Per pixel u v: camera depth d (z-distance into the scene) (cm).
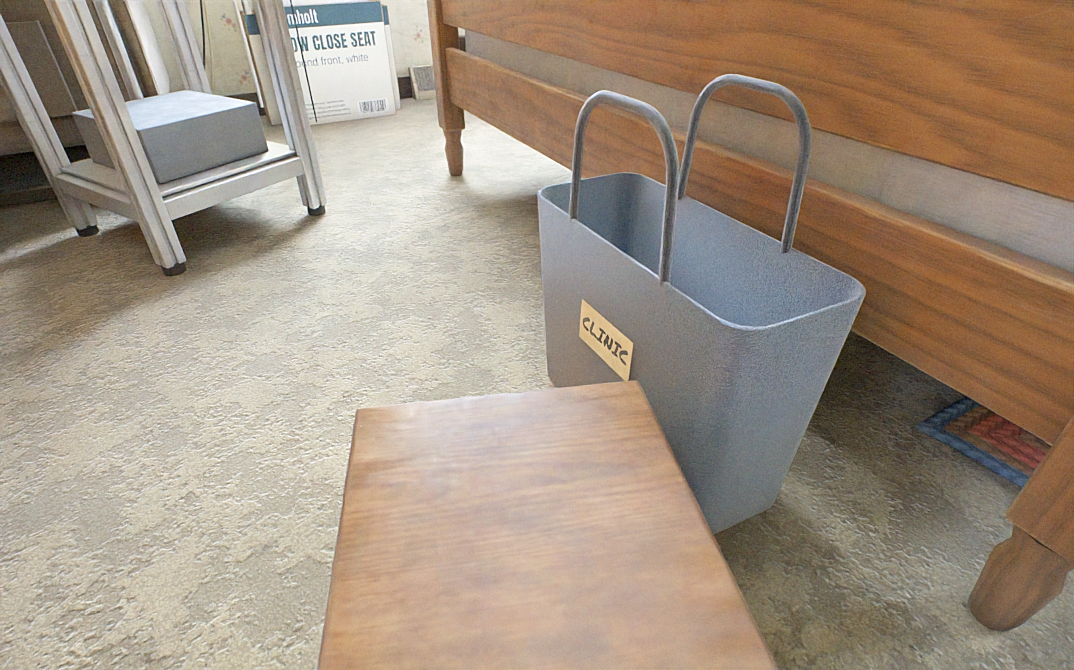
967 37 42.1
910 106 46.9
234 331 95.5
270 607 55.5
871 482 66.4
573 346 71.6
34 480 69.5
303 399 80.8
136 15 142.8
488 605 33.1
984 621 52.2
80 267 116.1
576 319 68.5
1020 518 46.1
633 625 31.9
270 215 136.3
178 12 129.6
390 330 94.7
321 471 69.6
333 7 188.7
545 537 36.8
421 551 36.1
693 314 47.7
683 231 68.3
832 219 56.1
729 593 33.4
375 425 45.6
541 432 44.6
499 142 181.6
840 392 79.5
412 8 220.4
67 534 62.9
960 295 47.3
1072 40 37.1
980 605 52.0
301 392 82.1
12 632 54.0
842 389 80.0
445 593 33.7
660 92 80.6
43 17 120.4
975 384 48.1
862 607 54.2
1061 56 37.7
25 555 60.8
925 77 45.4
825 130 54.5
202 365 87.9
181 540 62.0
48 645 52.9
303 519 63.9
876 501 64.2
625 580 34.2
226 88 208.1
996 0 40.0
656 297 51.9
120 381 85.1
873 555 58.7
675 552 35.7
